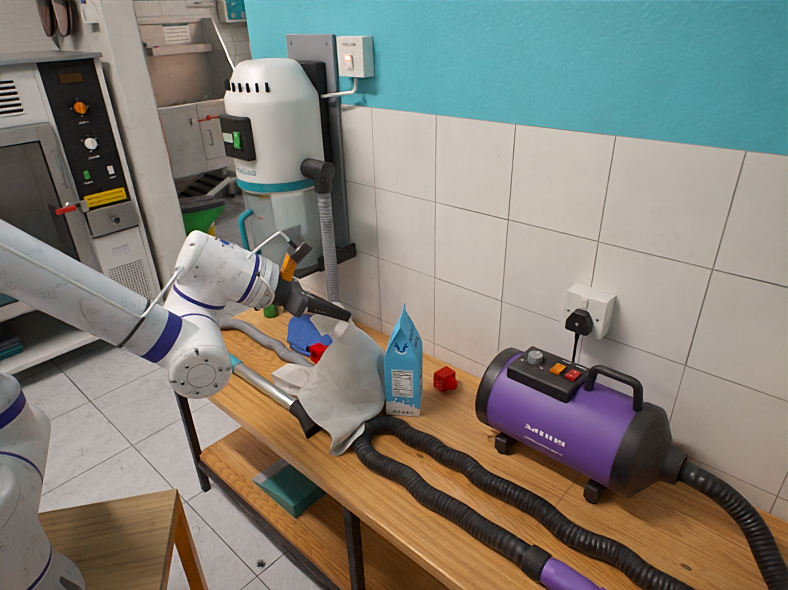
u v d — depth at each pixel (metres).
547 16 0.946
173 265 2.599
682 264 0.946
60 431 2.104
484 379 1.109
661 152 0.901
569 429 0.994
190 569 1.253
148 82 2.261
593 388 1.025
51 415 2.191
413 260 1.406
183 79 4.139
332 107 1.380
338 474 1.120
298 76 1.263
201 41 4.152
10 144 2.000
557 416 1.010
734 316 0.919
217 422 2.118
